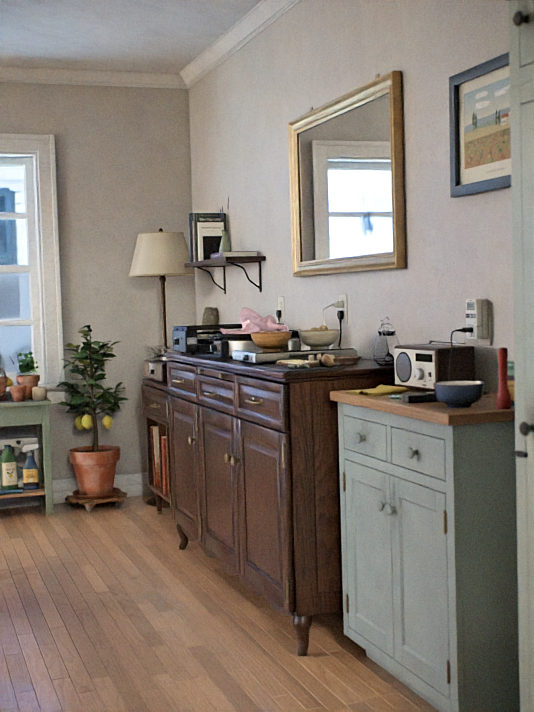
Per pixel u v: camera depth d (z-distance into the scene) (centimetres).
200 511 425.5
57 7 460.4
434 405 271.9
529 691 224.2
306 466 325.7
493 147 295.4
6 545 493.3
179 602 391.8
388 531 290.4
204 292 597.8
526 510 222.0
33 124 582.1
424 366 305.5
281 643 342.0
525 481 221.8
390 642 292.7
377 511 298.5
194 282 616.2
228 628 359.2
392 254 357.7
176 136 608.8
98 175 595.1
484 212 304.4
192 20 488.6
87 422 565.3
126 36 514.4
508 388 259.1
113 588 413.7
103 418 573.3
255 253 497.6
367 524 305.6
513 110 219.4
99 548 481.7
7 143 576.4
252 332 374.5
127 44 530.5
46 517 555.2
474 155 305.4
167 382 470.4
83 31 502.5
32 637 355.9
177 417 456.6
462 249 317.5
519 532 225.0
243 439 367.5
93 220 595.3
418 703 288.6
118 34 510.1
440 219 329.7
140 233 571.3
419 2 336.1
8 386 580.1
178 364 449.3
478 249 308.6
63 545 489.8
